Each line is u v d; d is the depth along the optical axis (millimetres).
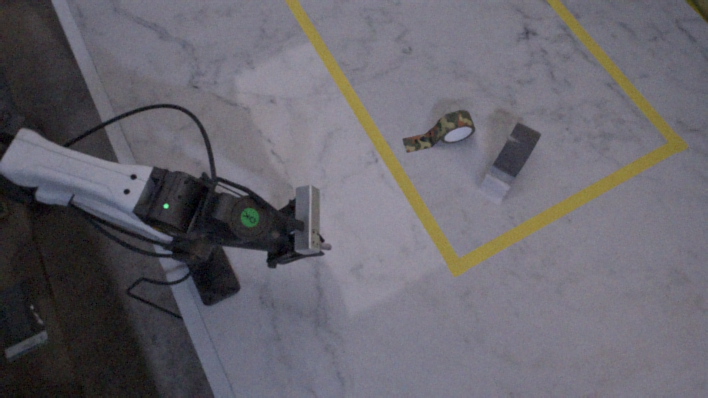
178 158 1015
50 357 1513
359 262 935
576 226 958
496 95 1062
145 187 658
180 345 1734
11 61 2159
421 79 1078
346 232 957
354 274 927
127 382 1693
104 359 1720
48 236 1879
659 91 1062
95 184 651
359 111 1051
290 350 880
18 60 2161
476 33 1120
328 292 916
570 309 902
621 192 982
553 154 1012
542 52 1100
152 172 660
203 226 641
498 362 871
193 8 1151
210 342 889
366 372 866
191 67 1093
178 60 1100
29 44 2190
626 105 1051
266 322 898
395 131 1034
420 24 1130
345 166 1006
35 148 658
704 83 1068
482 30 1123
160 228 654
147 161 1013
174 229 656
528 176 995
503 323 894
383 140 1026
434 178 995
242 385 860
